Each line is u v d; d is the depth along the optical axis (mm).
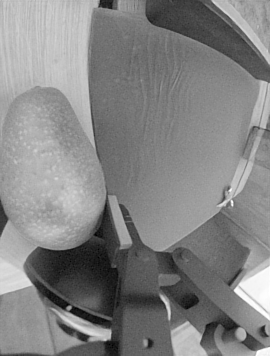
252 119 231
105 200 65
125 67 67
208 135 157
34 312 279
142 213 148
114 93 75
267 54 62
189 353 358
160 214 172
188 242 354
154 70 77
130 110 88
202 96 120
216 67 97
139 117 95
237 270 264
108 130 85
